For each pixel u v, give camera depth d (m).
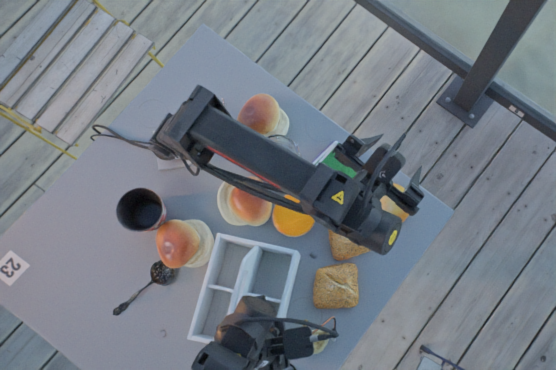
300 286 1.215
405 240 1.237
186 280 1.217
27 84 1.601
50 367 1.891
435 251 1.972
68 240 1.235
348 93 2.093
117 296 1.210
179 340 1.192
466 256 1.970
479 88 1.872
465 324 1.923
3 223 1.987
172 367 1.181
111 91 1.591
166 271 1.220
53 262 1.225
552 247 1.978
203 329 1.185
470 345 1.920
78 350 1.188
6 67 1.614
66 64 1.613
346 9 2.163
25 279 1.218
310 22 2.152
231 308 1.020
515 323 1.924
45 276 1.219
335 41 2.136
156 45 2.129
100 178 1.263
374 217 0.851
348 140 0.971
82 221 1.243
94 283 1.216
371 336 1.912
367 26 2.150
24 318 1.201
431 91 2.097
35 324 1.199
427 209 1.252
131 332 1.195
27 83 1.602
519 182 2.026
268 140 0.833
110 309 1.205
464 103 2.029
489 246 1.978
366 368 1.891
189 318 1.201
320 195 0.817
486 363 1.897
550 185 2.025
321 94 2.092
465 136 2.062
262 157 0.827
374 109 2.081
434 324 1.922
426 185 2.023
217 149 0.830
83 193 1.256
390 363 1.895
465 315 1.929
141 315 1.202
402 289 1.945
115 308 1.203
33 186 2.014
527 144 2.055
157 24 2.146
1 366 1.892
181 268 1.223
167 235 1.181
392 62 2.120
